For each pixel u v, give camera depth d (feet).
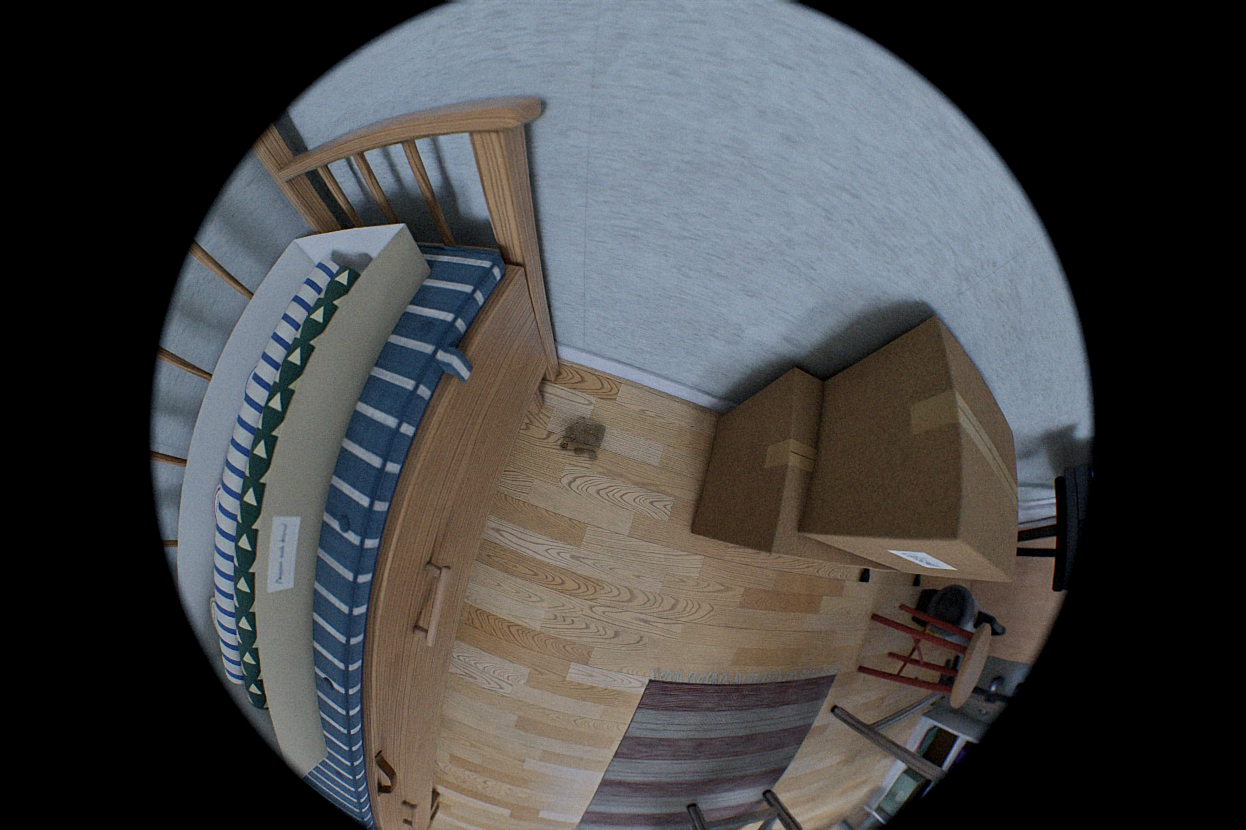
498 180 0.689
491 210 0.833
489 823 1.067
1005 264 0.308
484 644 1.883
